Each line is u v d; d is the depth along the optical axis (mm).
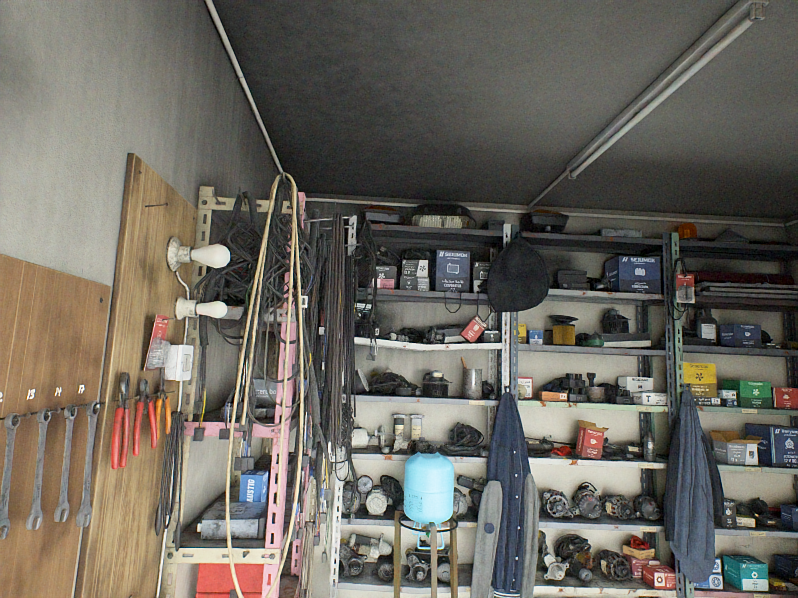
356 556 2749
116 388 1018
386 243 3225
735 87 1888
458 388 3134
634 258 3035
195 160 1452
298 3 1527
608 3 1481
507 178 2855
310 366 1347
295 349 1343
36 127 767
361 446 2885
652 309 3274
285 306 1456
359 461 3042
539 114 2127
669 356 2948
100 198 953
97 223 946
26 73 742
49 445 816
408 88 1965
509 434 2722
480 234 2943
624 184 2883
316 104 2117
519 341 3024
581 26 1581
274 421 1465
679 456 2772
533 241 3168
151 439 1133
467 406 3123
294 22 1613
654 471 3124
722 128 2199
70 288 849
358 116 2204
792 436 2920
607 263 3184
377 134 2369
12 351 719
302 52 1766
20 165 736
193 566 1627
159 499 1228
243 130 1975
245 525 1436
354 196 3252
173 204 1263
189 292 1407
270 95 2061
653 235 3340
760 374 3261
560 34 1620
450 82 1912
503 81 1893
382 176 2899
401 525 2472
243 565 1583
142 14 1094
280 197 1388
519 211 3284
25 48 739
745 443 2917
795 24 1551
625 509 2832
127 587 1122
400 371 3126
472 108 2097
